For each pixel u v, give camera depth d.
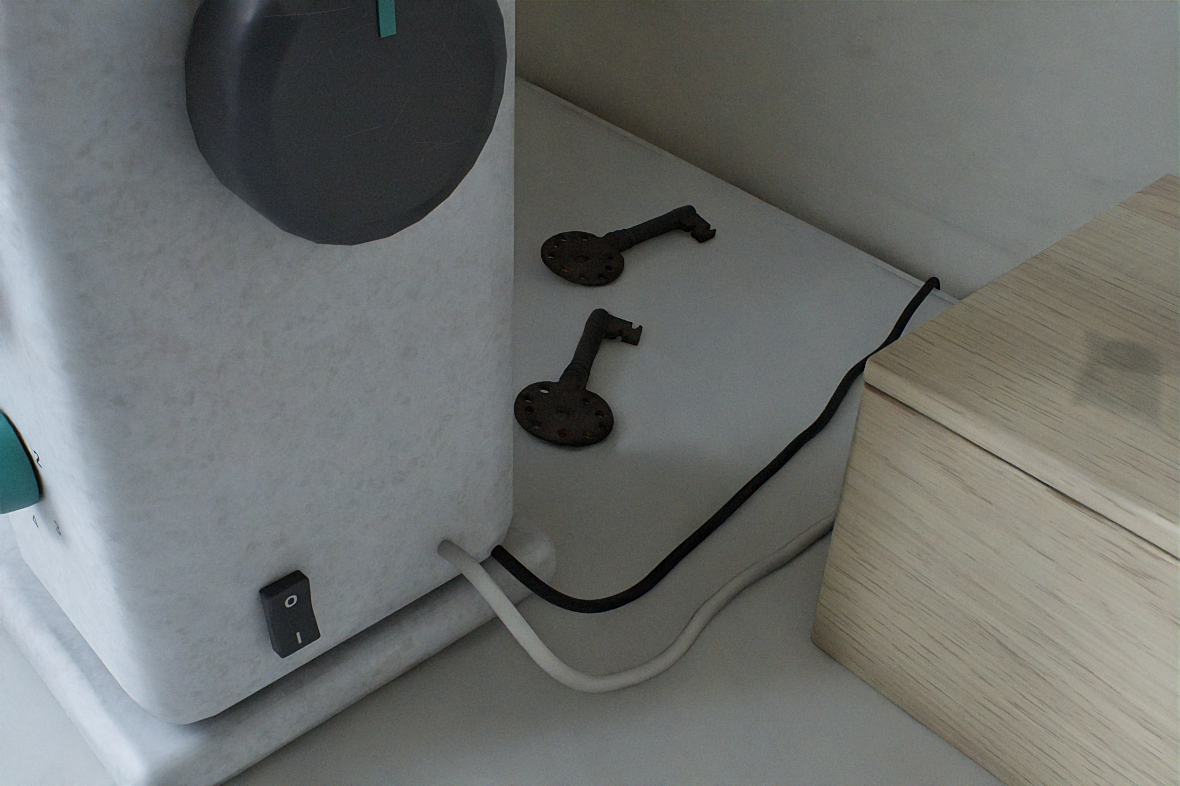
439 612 0.444
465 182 0.352
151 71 0.274
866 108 0.700
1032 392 0.385
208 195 0.298
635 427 0.573
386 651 0.432
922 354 0.399
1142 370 0.397
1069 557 0.369
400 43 0.280
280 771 0.420
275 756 0.424
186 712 0.382
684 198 0.748
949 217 0.687
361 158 0.288
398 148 0.294
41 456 0.345
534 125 0.818
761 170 0.777
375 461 0.381
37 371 0.312
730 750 0.434
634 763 0.428
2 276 0.302
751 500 0.537
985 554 0.392
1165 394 0.387
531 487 0.538
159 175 0.287
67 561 0.373
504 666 0.459
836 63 0.703
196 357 0.318
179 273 0.303
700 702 0.450
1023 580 0.385
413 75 0.287
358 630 0.419
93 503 0.332
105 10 0.260
